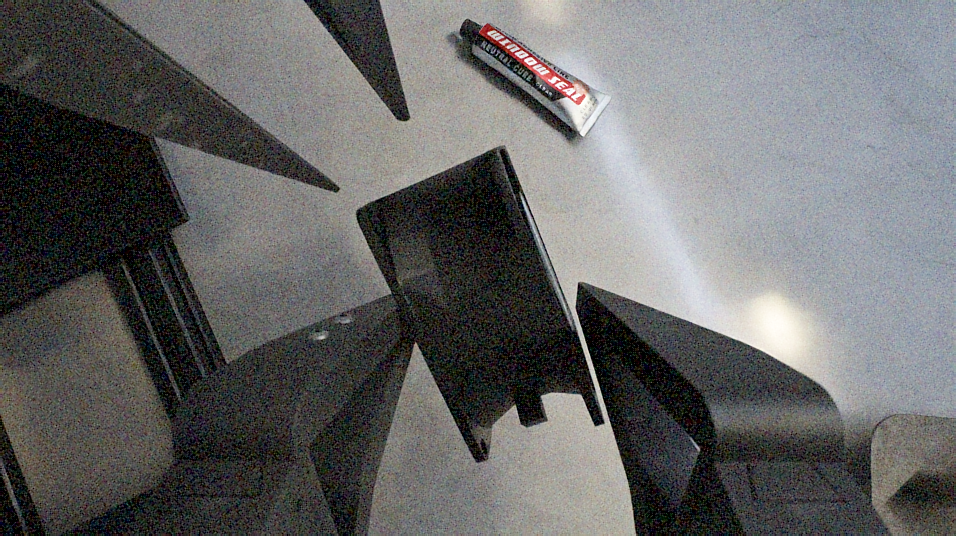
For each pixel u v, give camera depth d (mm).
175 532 63
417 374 310
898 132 332
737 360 82
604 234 322
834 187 327
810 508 64
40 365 310
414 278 118
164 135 94
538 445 305
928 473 278
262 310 315
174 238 321
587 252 321
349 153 328
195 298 310
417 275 119
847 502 64
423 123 331
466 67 337
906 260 321
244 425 71
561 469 303
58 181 288
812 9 343
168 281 291
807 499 65
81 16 79
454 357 122
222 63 336
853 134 332
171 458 303
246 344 312
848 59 338
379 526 298
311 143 329
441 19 341
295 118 331
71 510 299
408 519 299
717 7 343
